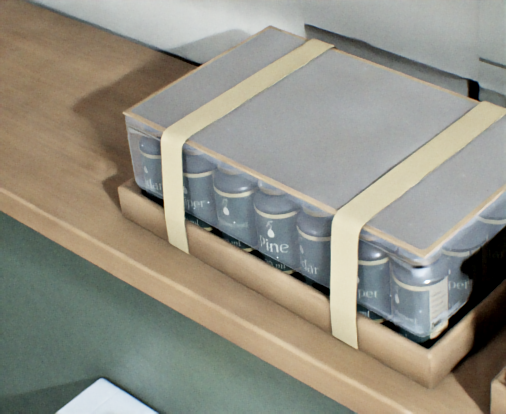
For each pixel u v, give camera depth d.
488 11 0.788
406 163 0.726
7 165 0.936
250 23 0.976
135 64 1.048
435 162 0.723
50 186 0.905
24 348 1.600
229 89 0.822
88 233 0.850
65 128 0.972
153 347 1.343
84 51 1.079
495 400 0.651
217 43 1.018
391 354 0.699
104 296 1.370
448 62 0.845
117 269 0.838
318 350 0.726
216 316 0.774
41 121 0.986
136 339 1.363
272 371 1.191
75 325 1.458
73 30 1.116
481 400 0.677
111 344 1.413
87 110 0.992
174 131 0.785
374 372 0.705
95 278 1.365
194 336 1.268
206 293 0.782
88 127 0.969
